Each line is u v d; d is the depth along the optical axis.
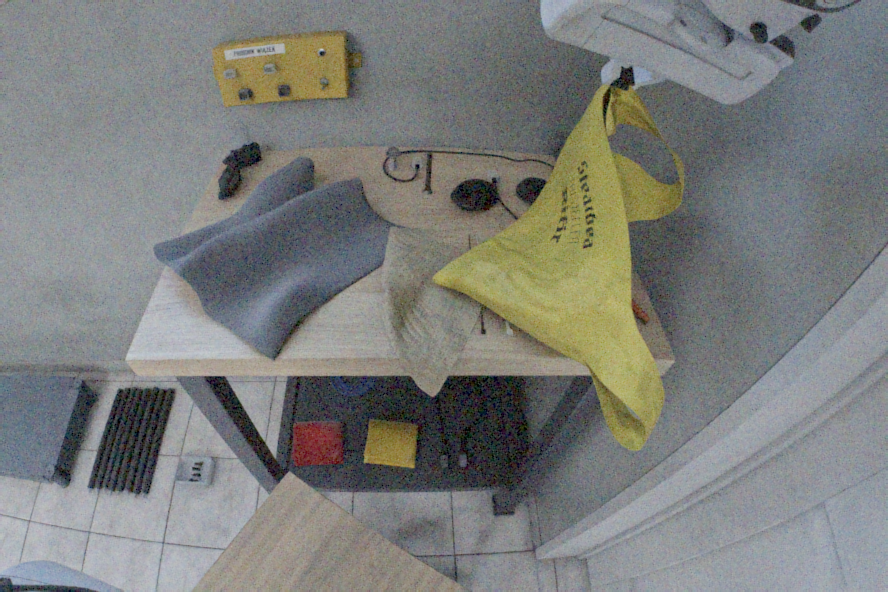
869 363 0.314
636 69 0.287
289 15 0.579
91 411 1.386
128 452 1.282
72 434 1.258
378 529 1.212
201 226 0.651
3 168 0.719
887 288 0.220
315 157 0.774
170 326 0.529
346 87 0.665
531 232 0.549
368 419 1.189
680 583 0.719
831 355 0.302
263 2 0.552
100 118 0.685
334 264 0.593
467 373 0.539
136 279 1.098
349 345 0.517
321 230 0.604
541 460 0.884
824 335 0.297
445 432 1.172
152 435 1.330
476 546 1.188
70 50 0.544
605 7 0.200
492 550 1.182
